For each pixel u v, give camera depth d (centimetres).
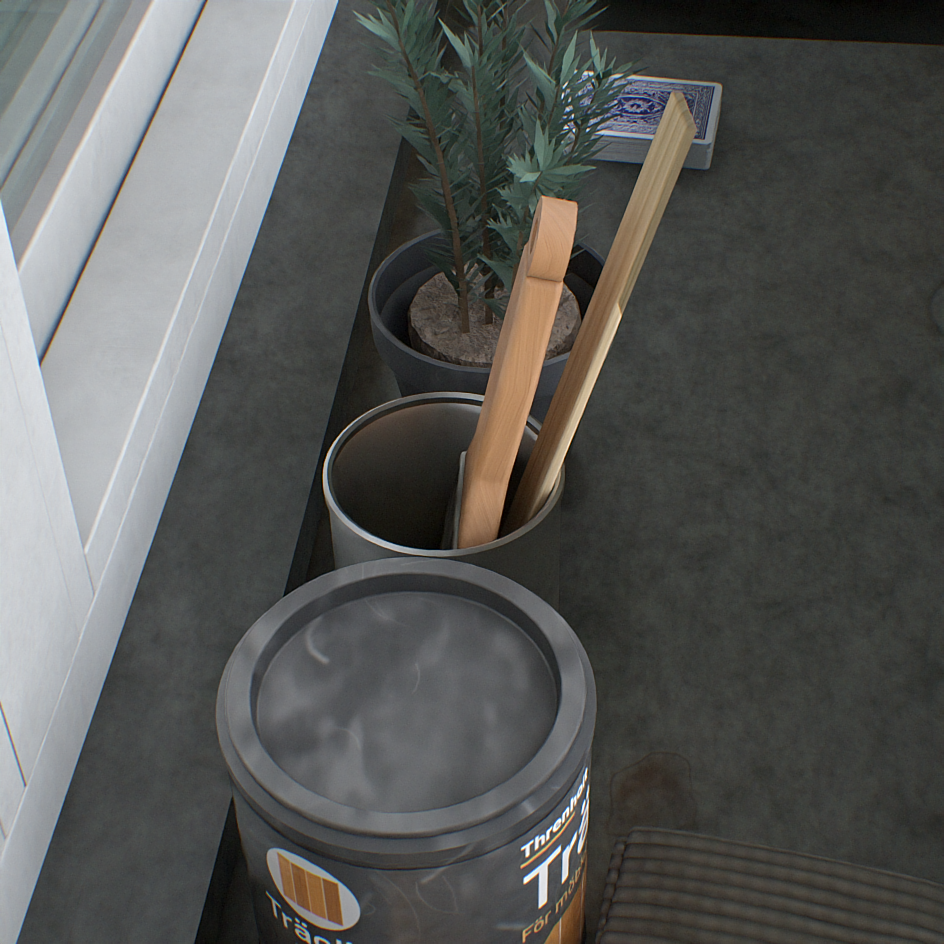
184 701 61.6
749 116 98.8
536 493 62.5
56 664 56.0
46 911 54.7
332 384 75.1
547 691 52.7
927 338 84.0
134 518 63.8
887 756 65.9
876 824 63.7
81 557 57.9
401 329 76.1
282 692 52.9
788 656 69.6
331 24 94.9
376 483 67.5
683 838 60.4
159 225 72.1
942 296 86.4
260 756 50.1
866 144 96.5
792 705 67.8
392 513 69.1
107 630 61.3
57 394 64.3
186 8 83.4
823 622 70.9
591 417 80.3
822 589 72.2
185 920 55.8
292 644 54.3
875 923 58.0
